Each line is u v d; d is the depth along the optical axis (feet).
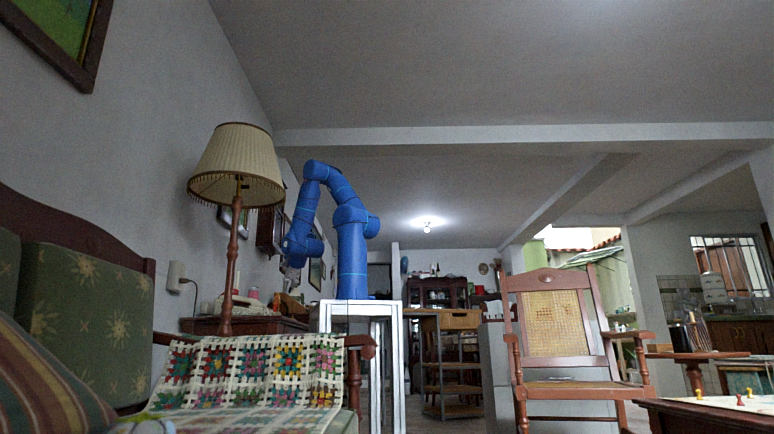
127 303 3.513
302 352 3.913
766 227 16.888
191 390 3.681
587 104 9.556
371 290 29.410
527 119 10.127
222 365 3.841
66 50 3.543
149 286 3.933
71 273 2.936
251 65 8.045
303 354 3.907
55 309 2.746
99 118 3.999
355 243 5.422
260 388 3.725
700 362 6.290
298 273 7.089
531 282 7.749
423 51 7.765
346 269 5.317
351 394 3.894
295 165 12.331
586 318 7.207
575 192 14.143
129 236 4.437
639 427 10.194
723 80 8.793
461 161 12.293
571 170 13.067
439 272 21.279
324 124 10.163
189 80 5.890
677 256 16.766
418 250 22.722
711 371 14.031
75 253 3.057
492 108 9.637
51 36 3.384
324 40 7.443
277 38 7.373
